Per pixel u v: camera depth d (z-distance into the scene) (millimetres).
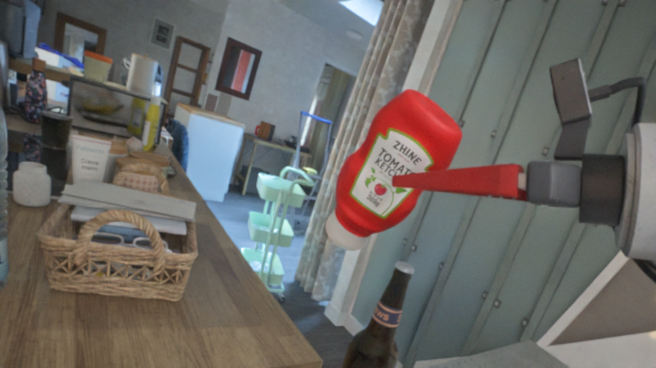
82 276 424
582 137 240
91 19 4769
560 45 1561
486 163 1839
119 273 451
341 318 2579
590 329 1506
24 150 790
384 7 2259
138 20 5201
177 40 3901
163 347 426
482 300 1870
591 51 1448
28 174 552
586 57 1465
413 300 2190
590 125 254
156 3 5253
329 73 6697
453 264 1999
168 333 453
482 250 1874
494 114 1820
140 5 5117
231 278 666
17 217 524
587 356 1480
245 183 4677
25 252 456
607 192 228
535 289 1673
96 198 517
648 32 1294
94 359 357
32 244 480
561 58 1561
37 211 569
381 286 2379
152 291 489
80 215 464
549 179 223
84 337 376
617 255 1402
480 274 1881
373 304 2428
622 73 1376
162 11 5369
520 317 1723
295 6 4209
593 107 1469
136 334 423
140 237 528
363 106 2371
